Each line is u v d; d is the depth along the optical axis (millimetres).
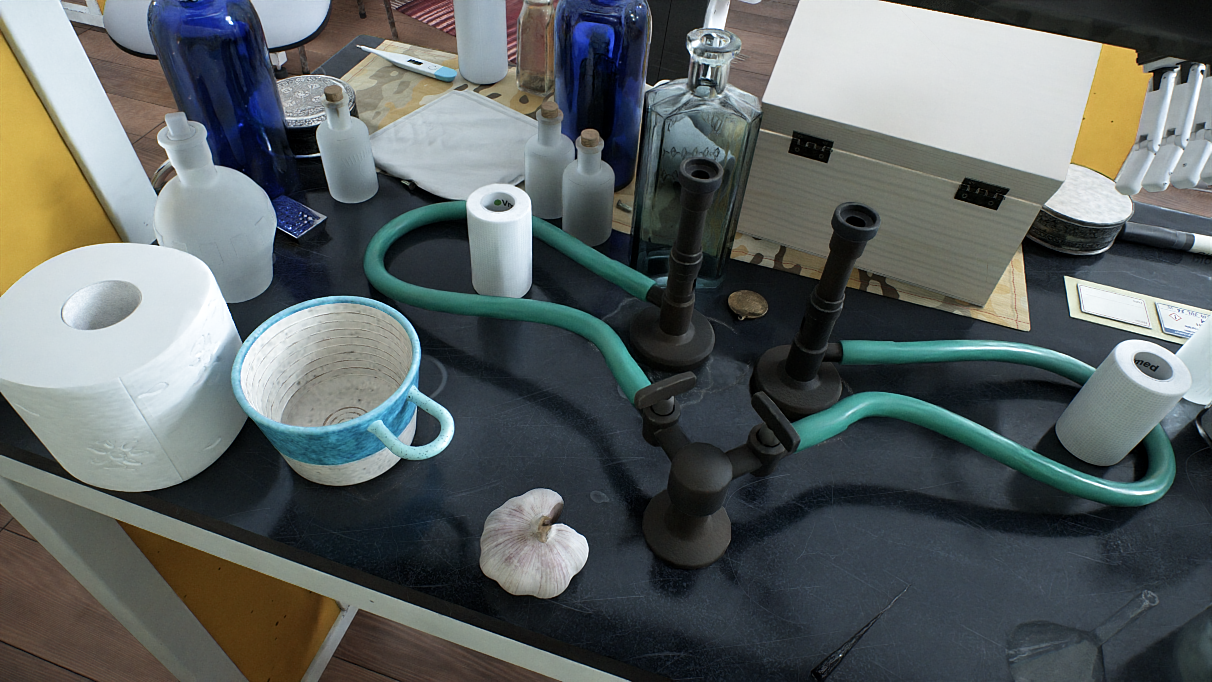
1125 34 128
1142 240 642
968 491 467
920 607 413
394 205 627
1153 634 409
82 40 2413
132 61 2338
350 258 580
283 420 453
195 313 403
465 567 415
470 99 739
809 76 521
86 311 418
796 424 421
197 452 433
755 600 411
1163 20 130
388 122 711
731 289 580
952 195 531
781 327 555
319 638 1073
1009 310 581
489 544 390
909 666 391
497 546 387
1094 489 439
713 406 501
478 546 424
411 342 430
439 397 494
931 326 565
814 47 526
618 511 444
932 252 567
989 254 550
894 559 432
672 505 434
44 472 466
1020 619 412
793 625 403
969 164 497
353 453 411
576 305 559
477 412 487
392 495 442
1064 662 396
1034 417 510
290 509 432
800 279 593
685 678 381
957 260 563
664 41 1044
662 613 403
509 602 403
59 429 389
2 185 462
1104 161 1623
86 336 387
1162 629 412
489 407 490
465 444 470
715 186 431
